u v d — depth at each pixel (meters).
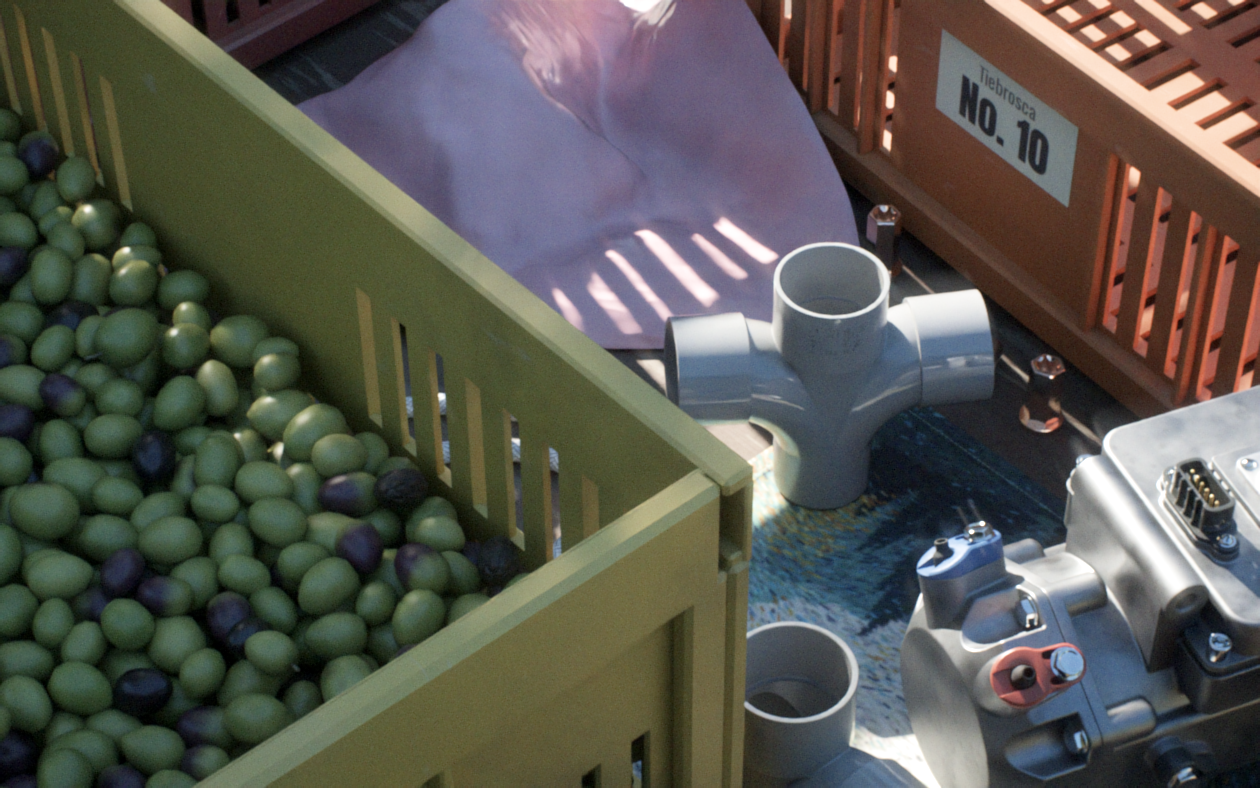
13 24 1.066
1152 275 1.298
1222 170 1.114
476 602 0.892
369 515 0.937
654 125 1.383
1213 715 1.019
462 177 1.326
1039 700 0.983
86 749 0.853
